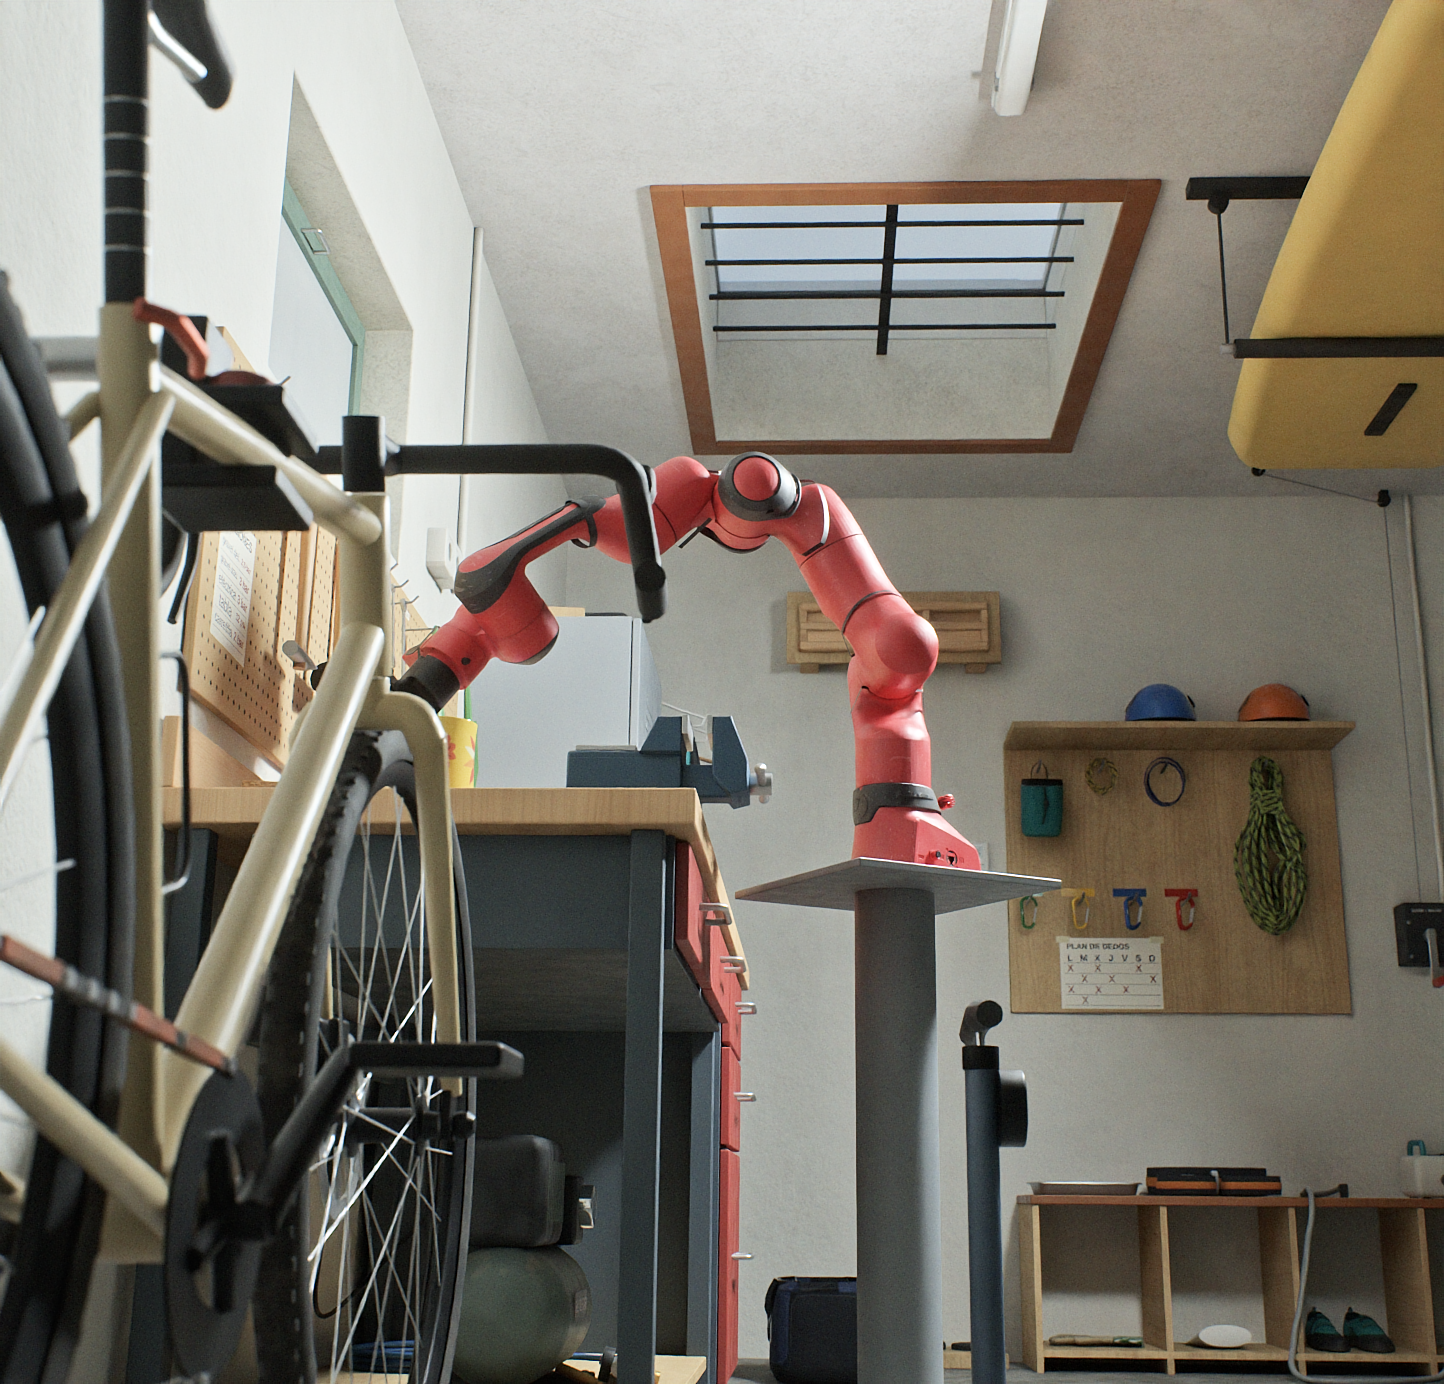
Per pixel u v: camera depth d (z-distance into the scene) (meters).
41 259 1.946
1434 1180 5.138
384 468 1.550
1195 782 5.734
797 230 5.679
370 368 3.737
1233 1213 5.398
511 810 2.246
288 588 2.796
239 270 2.613
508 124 3.975
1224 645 5.870
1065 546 5.981
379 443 1.541
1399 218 3.559
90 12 2.078
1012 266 5.693
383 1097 3.328
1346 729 5.498
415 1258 3.288
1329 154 3.431
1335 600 5.897
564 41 3.689
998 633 5.773
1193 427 5.477
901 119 3.942
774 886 2.665
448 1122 1.614
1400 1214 5.174
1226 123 3.944
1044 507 6.020
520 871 2.296
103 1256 1.013
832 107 3.901
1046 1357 5.309
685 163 4.117
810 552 2.782
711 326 5.417
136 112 1.010
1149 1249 5.215
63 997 0.932
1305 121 3.934
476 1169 2.307
